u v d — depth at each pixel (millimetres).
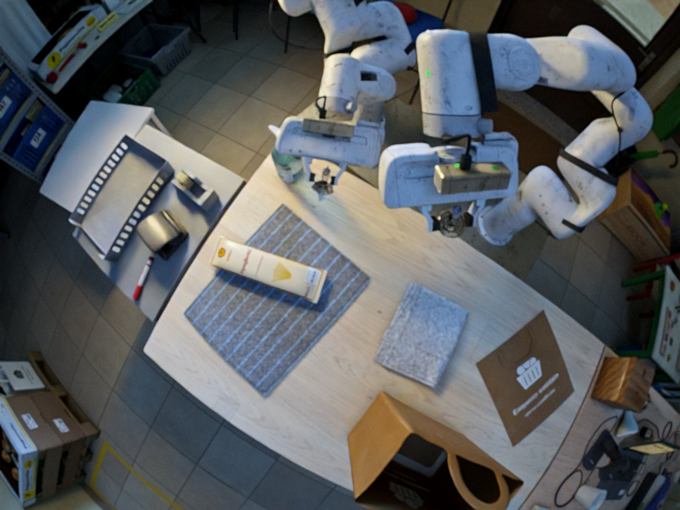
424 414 646
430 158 339
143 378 1353
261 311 700
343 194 770
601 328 1404
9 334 1352
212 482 1225
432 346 669
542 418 626
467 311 686
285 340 685
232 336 685
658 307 1012
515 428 624
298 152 559
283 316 697
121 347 1388
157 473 1215
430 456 618
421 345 670
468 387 659
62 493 858
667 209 1229
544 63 311
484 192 374
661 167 1131
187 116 1724
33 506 537
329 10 463
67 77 1016
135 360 1375
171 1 1978
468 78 279
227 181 802
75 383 1316
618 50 230
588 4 819
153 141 841
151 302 724
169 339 684
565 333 683
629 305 1431
